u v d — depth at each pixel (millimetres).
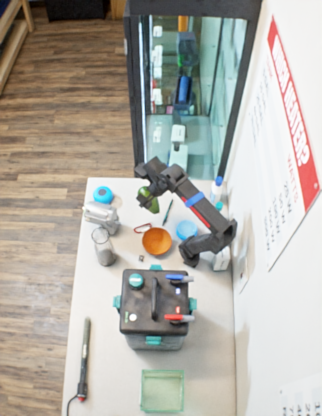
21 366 2167
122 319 1142
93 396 1300
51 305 2371
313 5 661
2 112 3199
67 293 2415
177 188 1195
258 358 1052
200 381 1337
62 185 2822
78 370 1347
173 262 1572
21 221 2666
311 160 702
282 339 848
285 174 868
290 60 828
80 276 1534
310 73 707
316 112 685
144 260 1574
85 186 2820
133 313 1152
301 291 748
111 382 1329
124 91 3321
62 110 3208
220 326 1443
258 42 1134
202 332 1430
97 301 1484
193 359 1378
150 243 1601
